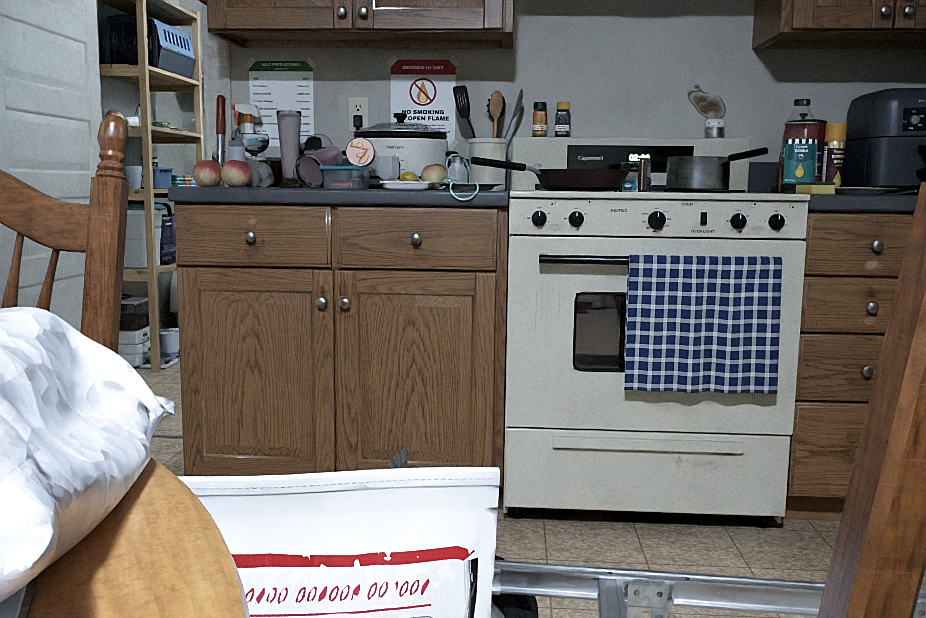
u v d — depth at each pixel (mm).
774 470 2260
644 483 2289
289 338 2334
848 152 2610
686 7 2728
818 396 2260
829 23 2405
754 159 2782
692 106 2771
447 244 2267
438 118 2829
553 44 2772
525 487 2313
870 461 387
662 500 2293
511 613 1527
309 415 2370
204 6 2816
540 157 2753
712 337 2164
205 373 2373
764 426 2241
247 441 2386
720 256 2132
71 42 3685
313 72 2836
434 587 871
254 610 841
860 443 398
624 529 2341
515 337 2251
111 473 417
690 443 2247
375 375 2333
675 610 1896
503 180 2725
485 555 887
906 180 2415
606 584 1431
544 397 2269
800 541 2275
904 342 377
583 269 2213
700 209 2179
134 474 458
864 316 2222
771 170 2763
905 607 378
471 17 2468
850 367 2243
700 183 2492
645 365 2173
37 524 303
